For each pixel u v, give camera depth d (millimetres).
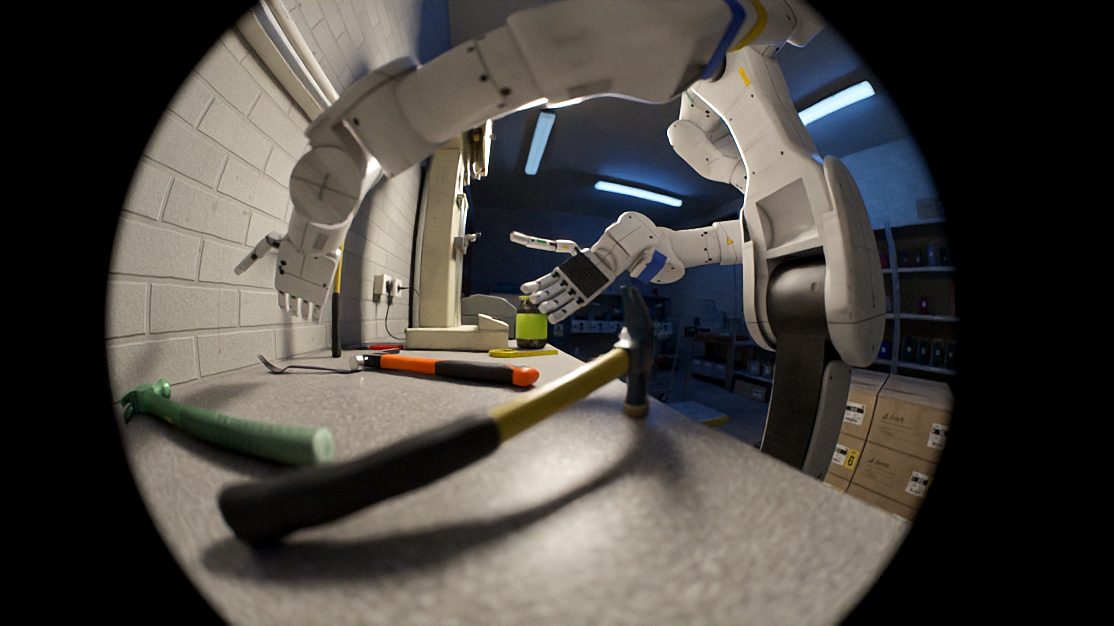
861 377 608
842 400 178
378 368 442
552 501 127
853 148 784
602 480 146
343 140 143
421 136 161
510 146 2770
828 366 184
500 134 2511
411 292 1430
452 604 55
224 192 177
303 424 173
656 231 449
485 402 301
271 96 177
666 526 96
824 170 131
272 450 100
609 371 202
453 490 132
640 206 4356
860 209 116
